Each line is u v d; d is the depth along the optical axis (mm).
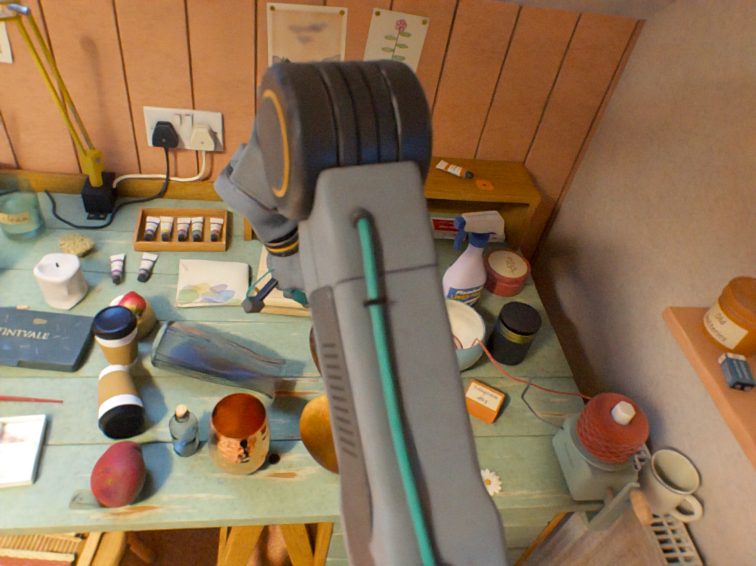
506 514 974
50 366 925
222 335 1036
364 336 342
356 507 367
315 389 983
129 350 920
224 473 855
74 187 1240
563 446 931
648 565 927
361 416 342
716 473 926
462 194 1189
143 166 1249
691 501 899
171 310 1060
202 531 1550
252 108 1181
